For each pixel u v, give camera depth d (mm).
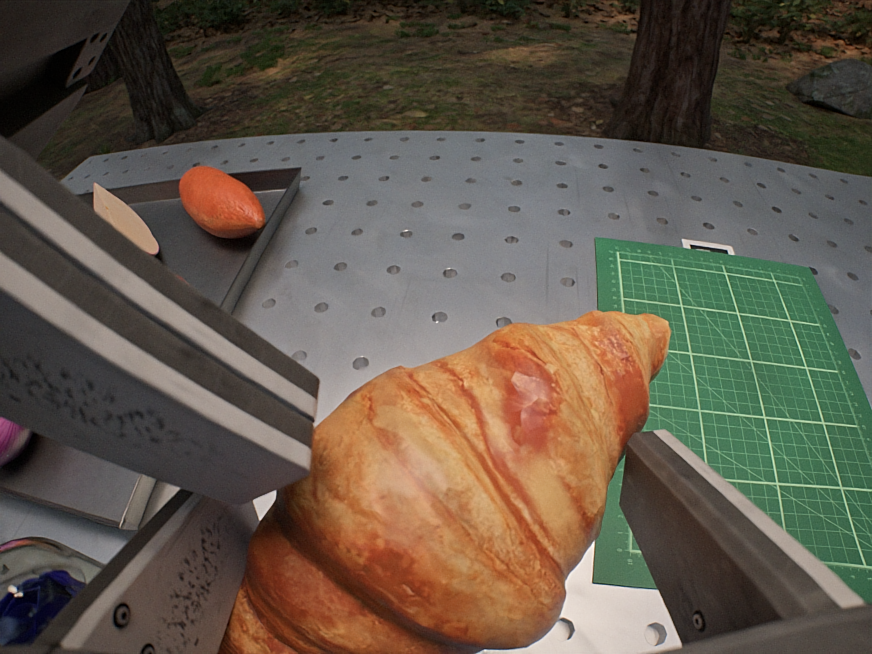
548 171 498
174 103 2686
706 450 260
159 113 2651
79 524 253
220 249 444
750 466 249
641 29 1818
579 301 359
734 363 302
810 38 3984
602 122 2339
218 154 610
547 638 203
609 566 222
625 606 209
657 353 103
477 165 516
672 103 1899
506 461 80
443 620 67
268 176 504
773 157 2056
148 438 50
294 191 494
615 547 229
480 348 99
